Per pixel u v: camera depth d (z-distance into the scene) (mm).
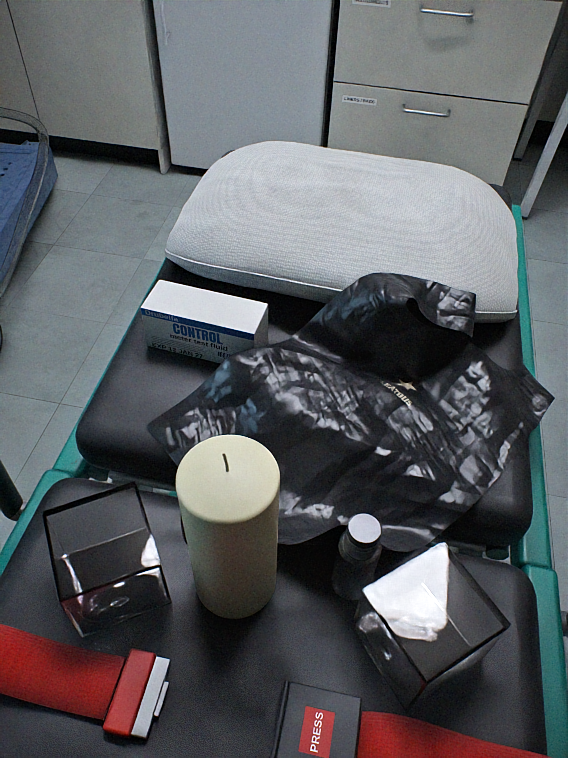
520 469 622
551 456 1527
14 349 1708
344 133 2047
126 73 2046
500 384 669
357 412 630
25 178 1939
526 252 2072
